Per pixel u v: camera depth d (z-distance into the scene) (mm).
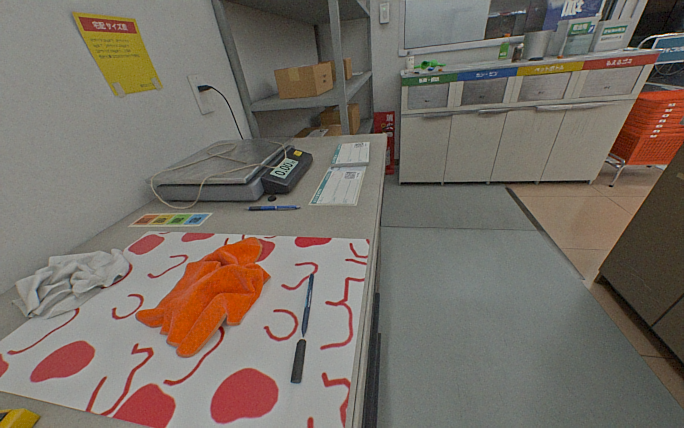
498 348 985
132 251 484
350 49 2113
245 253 436
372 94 2206
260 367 274
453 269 1349
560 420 786
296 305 338
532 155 1867
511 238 1506
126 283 409
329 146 919
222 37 946
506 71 1611
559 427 772
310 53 1939
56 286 383
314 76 1051
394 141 2431
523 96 1675
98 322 348
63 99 498
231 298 338
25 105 447
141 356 299
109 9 576
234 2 998
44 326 352
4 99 423
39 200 466
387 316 1153
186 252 463
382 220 1804
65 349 318
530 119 1738
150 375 279
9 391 280
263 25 1247
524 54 1764
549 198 1821
